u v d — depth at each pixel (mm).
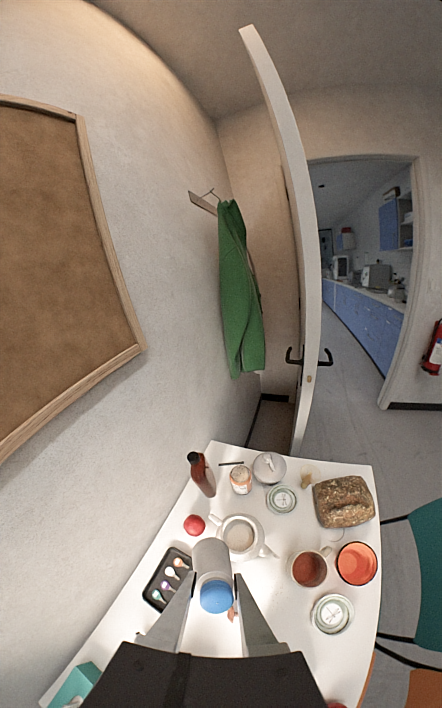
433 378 810
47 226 147
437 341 629
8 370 136
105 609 165
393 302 1198
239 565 264
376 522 237
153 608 174
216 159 635
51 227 152
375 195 1384
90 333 243
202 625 145
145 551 332
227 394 855
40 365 174
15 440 133
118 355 292
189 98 322
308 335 409
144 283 355
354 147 393
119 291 279
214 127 582
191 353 549
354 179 1179
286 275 1072
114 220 254
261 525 321
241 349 773
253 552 252
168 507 443
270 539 305
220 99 384
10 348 137
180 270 469
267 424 1498
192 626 144
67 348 210
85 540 200
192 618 161
